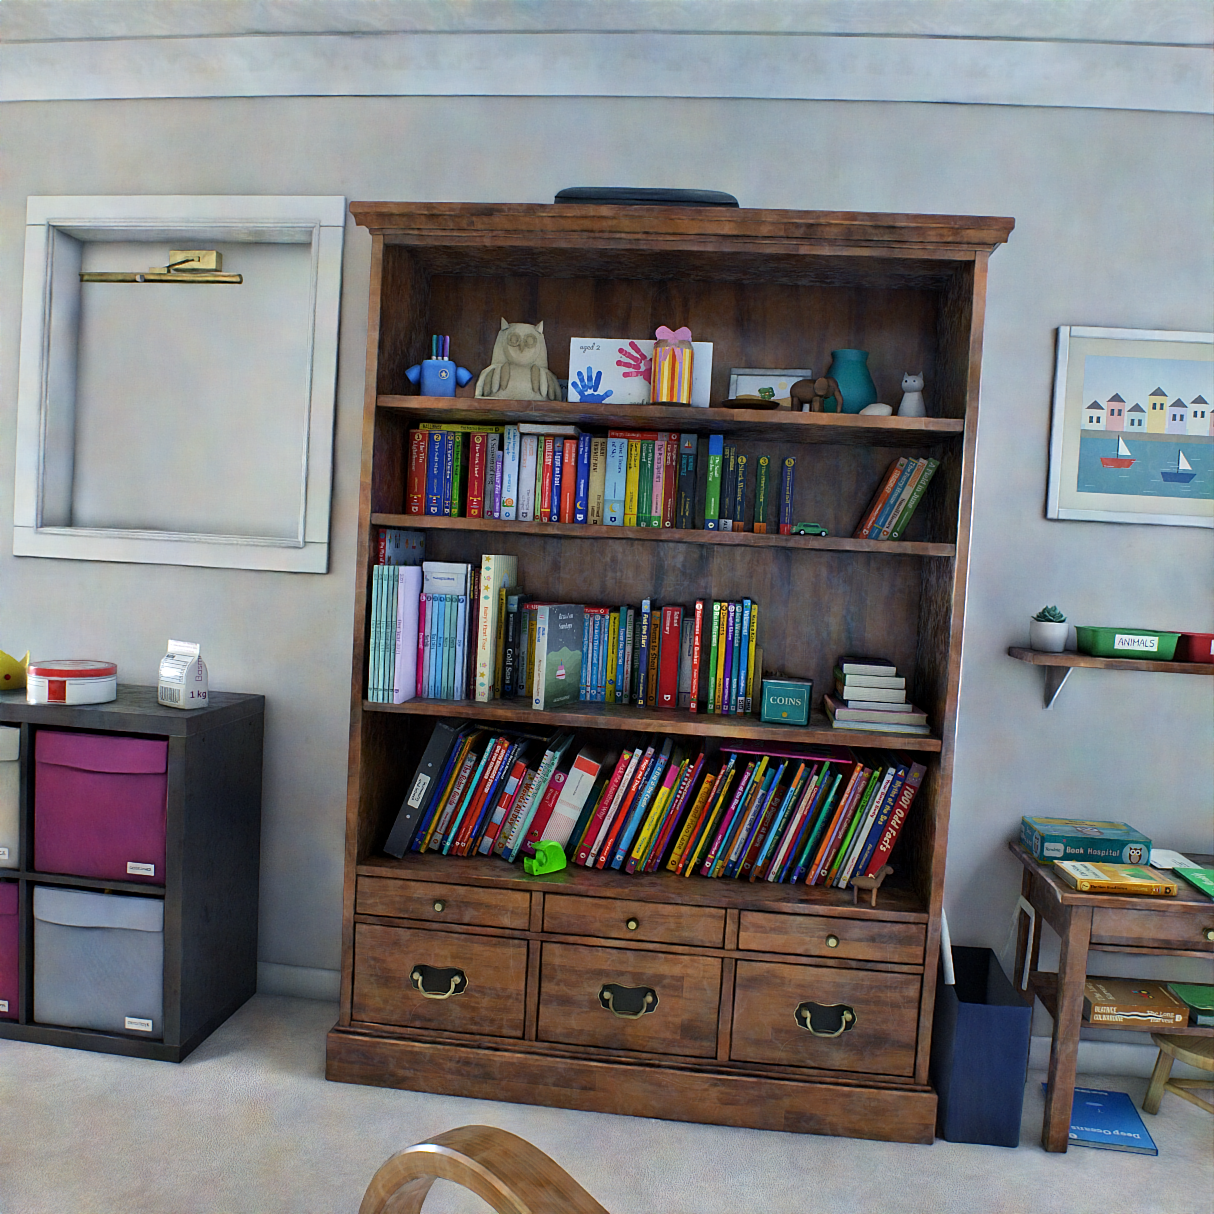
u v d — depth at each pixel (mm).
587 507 2365
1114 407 2367
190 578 2631
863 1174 1988
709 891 2179
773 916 2133
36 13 2365
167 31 2442
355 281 2551
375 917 2221
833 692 2418
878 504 2289
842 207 2422
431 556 2537
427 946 2213
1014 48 2291
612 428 2350
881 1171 2001
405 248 2290
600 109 2470
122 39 2477
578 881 2198
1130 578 2393
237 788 2479
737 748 2282
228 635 2627
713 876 2272
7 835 2295
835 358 2311
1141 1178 2002
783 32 2315
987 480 2417
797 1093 2121
